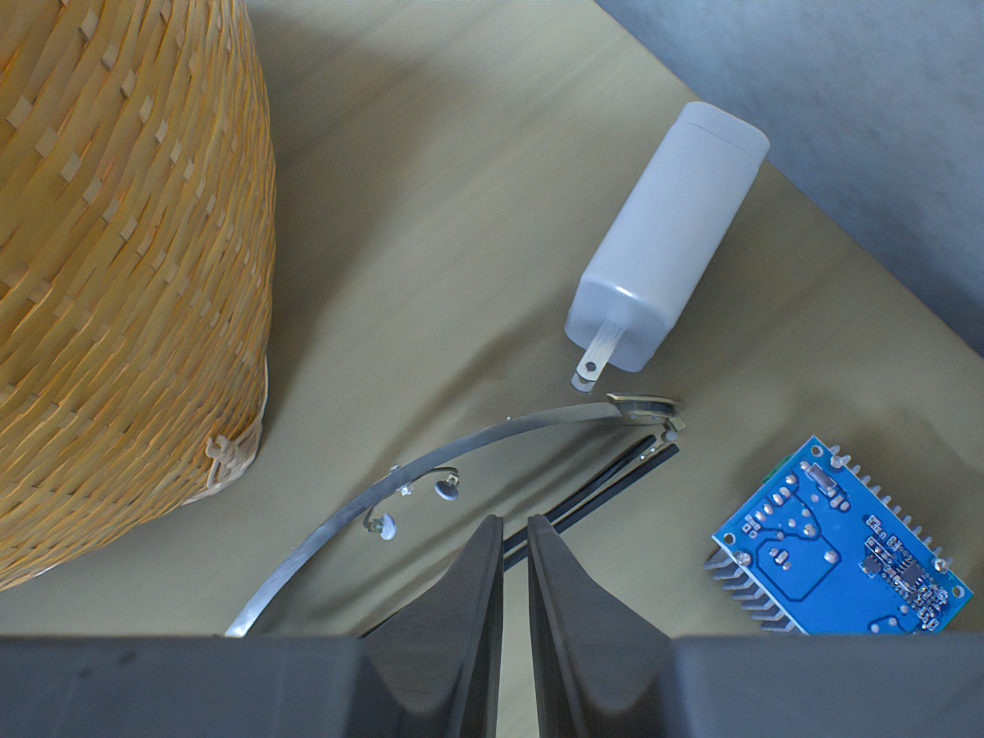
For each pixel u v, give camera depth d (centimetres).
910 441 26.6
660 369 27.0
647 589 25.2
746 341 27.3
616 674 7.6
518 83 29.7
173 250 16.8
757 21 28.9
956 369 27.3
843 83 27.8
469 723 8.0
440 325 27.2
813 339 27.4
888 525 23.6
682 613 25.1
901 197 29.3
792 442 26.5
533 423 20.0
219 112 17.4
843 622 22.9
